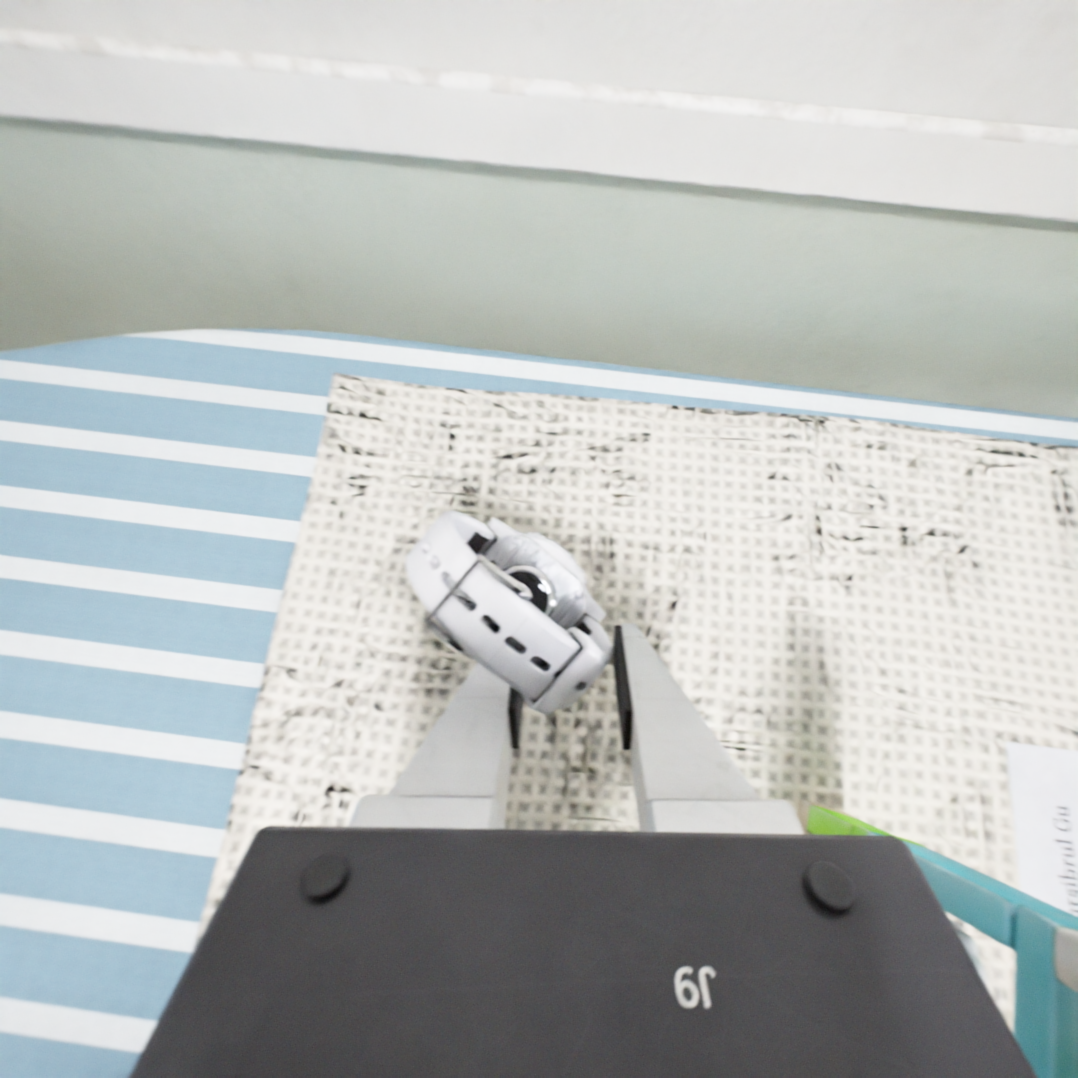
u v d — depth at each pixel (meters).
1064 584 0.246
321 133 0.224
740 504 0.255
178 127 0.230
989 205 0.218
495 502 0.255
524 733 0.228
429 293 0.324
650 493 0.257
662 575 0.247
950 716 0.230
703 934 0.067
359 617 0.241
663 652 0.237
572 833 0.079
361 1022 0.061
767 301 0.295
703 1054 0.057
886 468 0.260
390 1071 0.057
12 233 0.318
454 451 0.262
